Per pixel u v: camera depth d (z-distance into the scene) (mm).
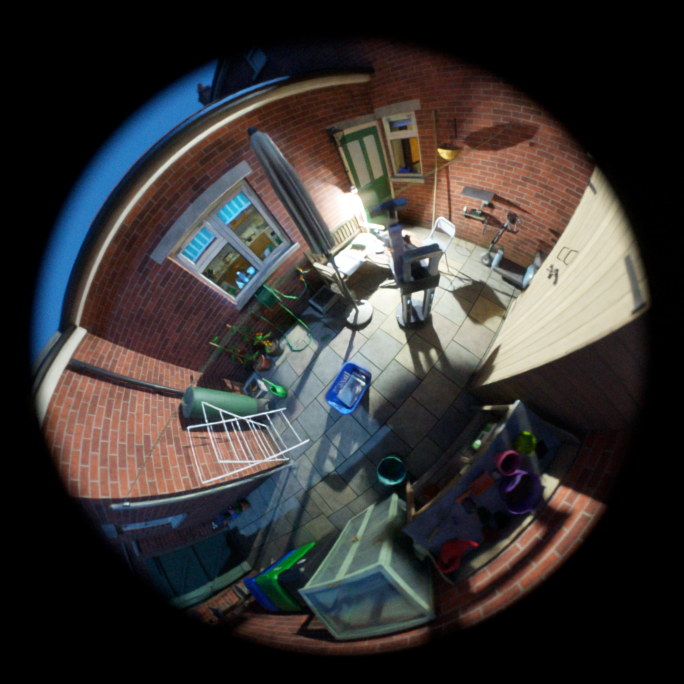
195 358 1832
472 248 2048
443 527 541
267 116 663
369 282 2546
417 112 795
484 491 547
